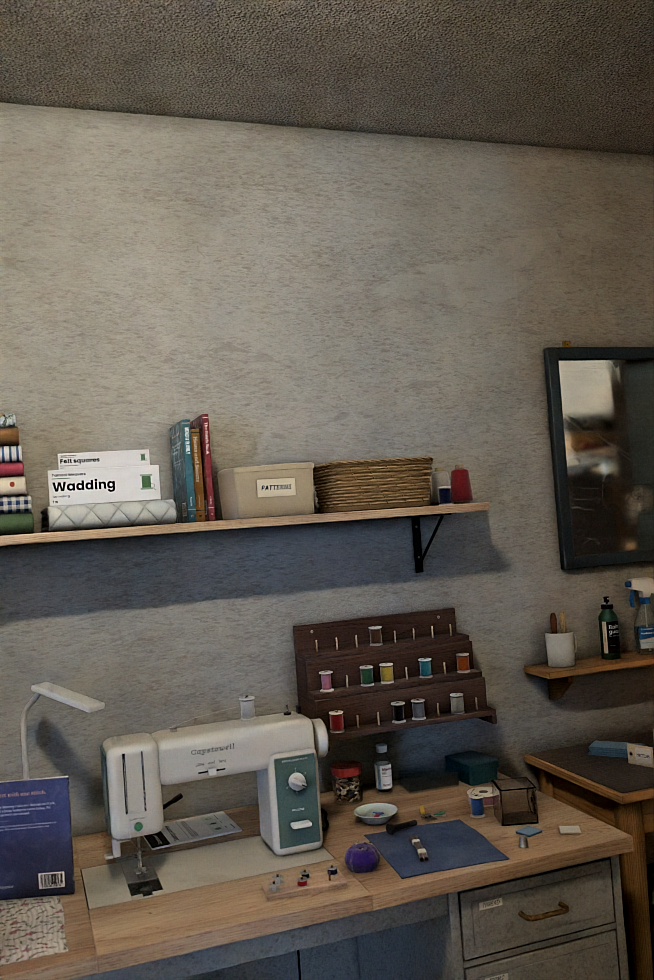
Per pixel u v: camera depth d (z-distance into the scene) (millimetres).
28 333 2063
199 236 2208
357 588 2292
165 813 2103
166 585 2133
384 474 2115
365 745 2275
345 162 2348
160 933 1510
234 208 2242
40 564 2043
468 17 1853
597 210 2602
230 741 1796
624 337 2608
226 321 2218
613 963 1795
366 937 2127
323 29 1859
